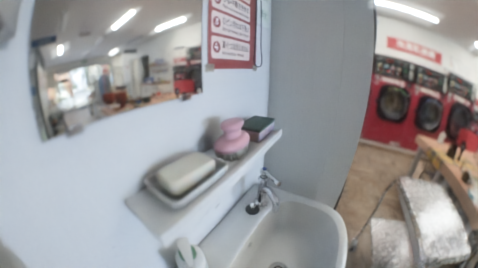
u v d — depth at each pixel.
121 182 0.197
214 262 0.344
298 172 0.642
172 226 0.166
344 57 0.424
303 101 0.545
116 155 0.187
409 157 2.228
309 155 0.595
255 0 0.386
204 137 0.345
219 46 0.317
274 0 0.464
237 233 0.436
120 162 0.193
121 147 0.192
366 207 1.382
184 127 0.291
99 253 0.157
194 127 0.313
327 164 0.566
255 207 0.525
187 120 0.294
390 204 1.333
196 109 0.308
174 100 0.258
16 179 0.059
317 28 0.434
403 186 0.593
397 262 0.488
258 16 0.420
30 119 0.078
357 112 0.456
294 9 0.446
